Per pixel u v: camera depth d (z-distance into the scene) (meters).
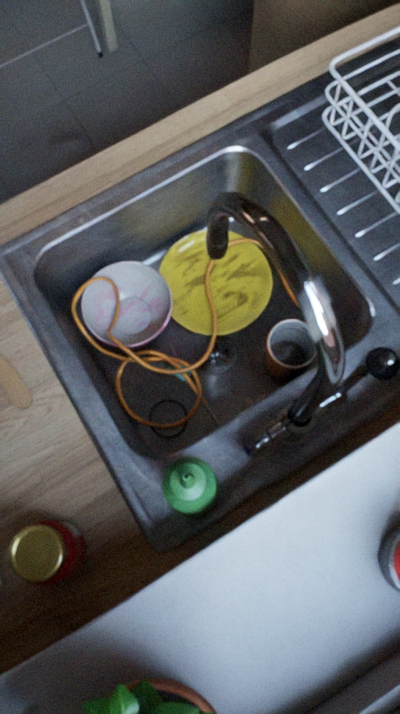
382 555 0.521
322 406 0.707
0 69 2.105
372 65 0.941
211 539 0.726
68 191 0.885
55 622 0.701
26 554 0.626
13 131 2.018
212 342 0.955
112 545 0.727
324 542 0.542
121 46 2.121
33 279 0.839
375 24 0.972
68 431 0.772
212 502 0.654
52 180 0.891
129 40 2.129
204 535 0.727
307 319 0.458
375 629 0.517
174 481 0.578
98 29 2.150
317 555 0.539
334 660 0.511
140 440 0.926
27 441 0.770
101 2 1.900
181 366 0.961
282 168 0.885
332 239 0.846
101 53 2.089
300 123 0.916
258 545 0.543
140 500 0.740
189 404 0.952
